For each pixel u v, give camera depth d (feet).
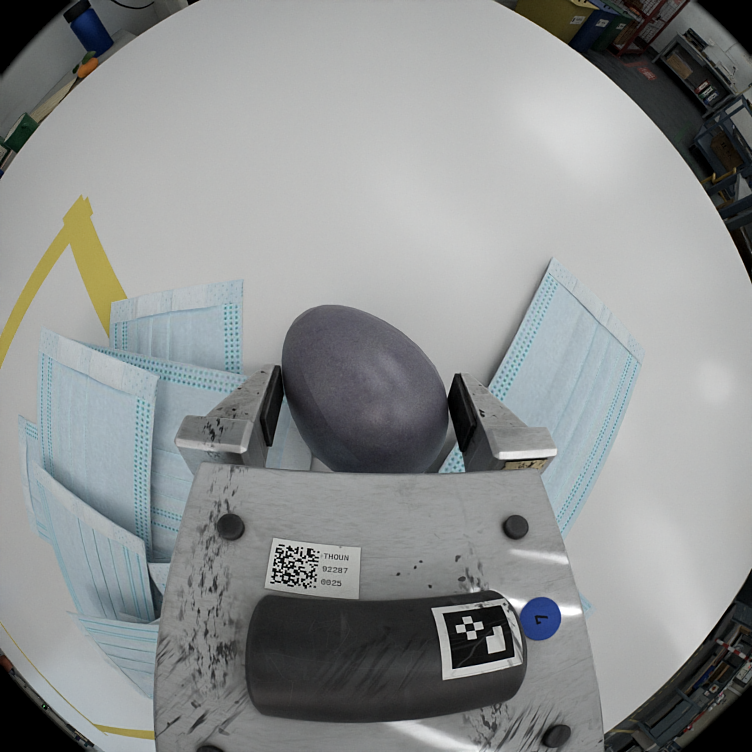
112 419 0.388
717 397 0.592
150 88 0.515
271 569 0.176
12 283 0.462
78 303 0.488
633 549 0.551
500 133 0.567
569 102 0.596
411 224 0.542
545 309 0.531
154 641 0.330
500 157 0.563
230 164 0.524
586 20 2.748
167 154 0.515
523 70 0.592
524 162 0.567
